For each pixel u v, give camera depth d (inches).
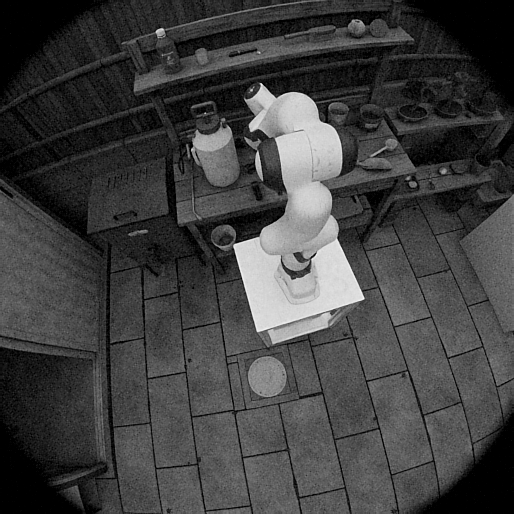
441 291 72.51
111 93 52.04
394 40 38.82
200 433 65.84
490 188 81.56
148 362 74.45
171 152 69.12
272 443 63.24
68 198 75.59
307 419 64.49
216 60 40.68
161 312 79.81
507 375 61.11
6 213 53.02
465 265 74.44
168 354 74.75
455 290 72.07
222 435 65.16
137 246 64.28
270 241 31.83
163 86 40.41
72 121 55.42
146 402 70.18
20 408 72.18
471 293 71.13
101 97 52.33
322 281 44.52
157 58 47.88
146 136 62.56
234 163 49.80
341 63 55.01
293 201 22.84
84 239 80.90
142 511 59.00
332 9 37.80
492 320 67.44
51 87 46.52
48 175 65.98
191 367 72.62
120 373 73.97
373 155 51.65
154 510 59.01
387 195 59.08
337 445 61.30
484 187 81.96
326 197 22.23
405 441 59.47
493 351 64.28
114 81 49.92
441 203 83.22
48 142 57.67
